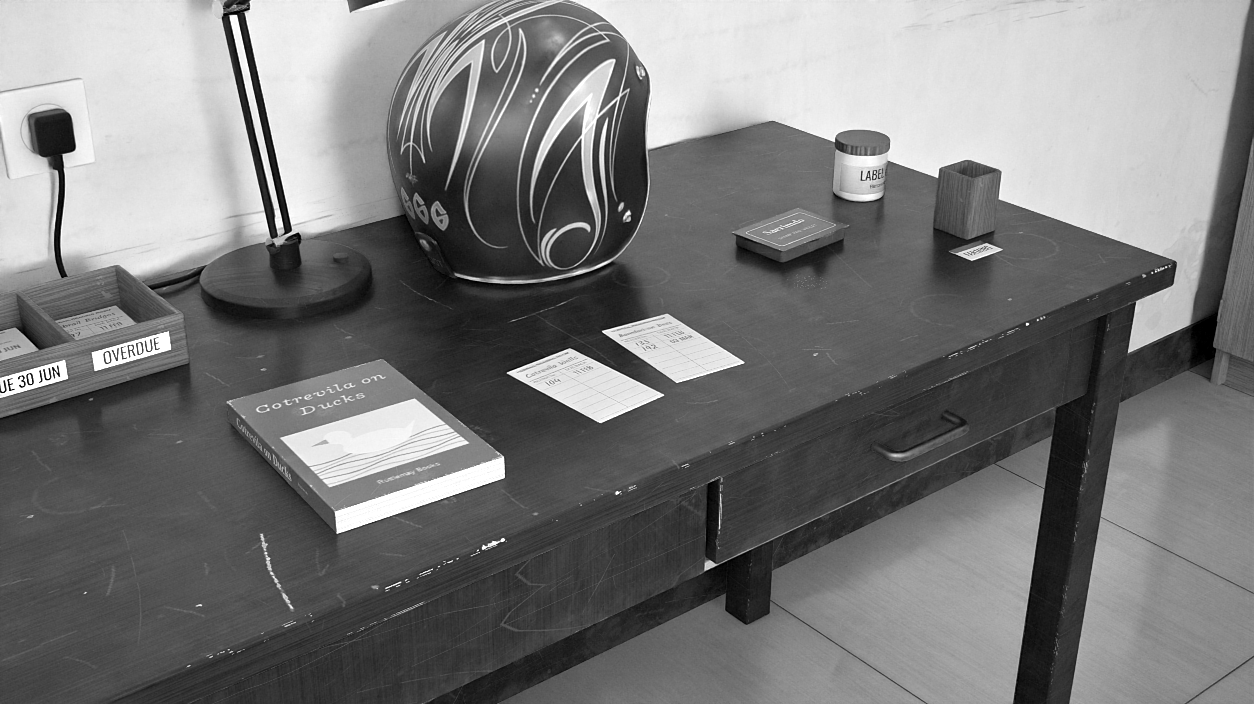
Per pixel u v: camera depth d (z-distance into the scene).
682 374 1.384
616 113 1.513
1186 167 2.821
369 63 1.665
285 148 1.636
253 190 1.629
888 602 2.360
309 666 1.116
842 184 1.786
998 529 2.549
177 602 1.067
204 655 1.014
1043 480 2.692
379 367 1.350
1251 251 2.863
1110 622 2.319
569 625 1.280
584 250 1.563
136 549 1.126
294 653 1.055
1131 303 1.654
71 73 1.464
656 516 1.301
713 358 1.414
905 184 1.842
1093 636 2.287
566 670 2.204
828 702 2.145
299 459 1.205
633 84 1.544
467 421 1.304
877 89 2.205
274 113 1.614
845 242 1.675
